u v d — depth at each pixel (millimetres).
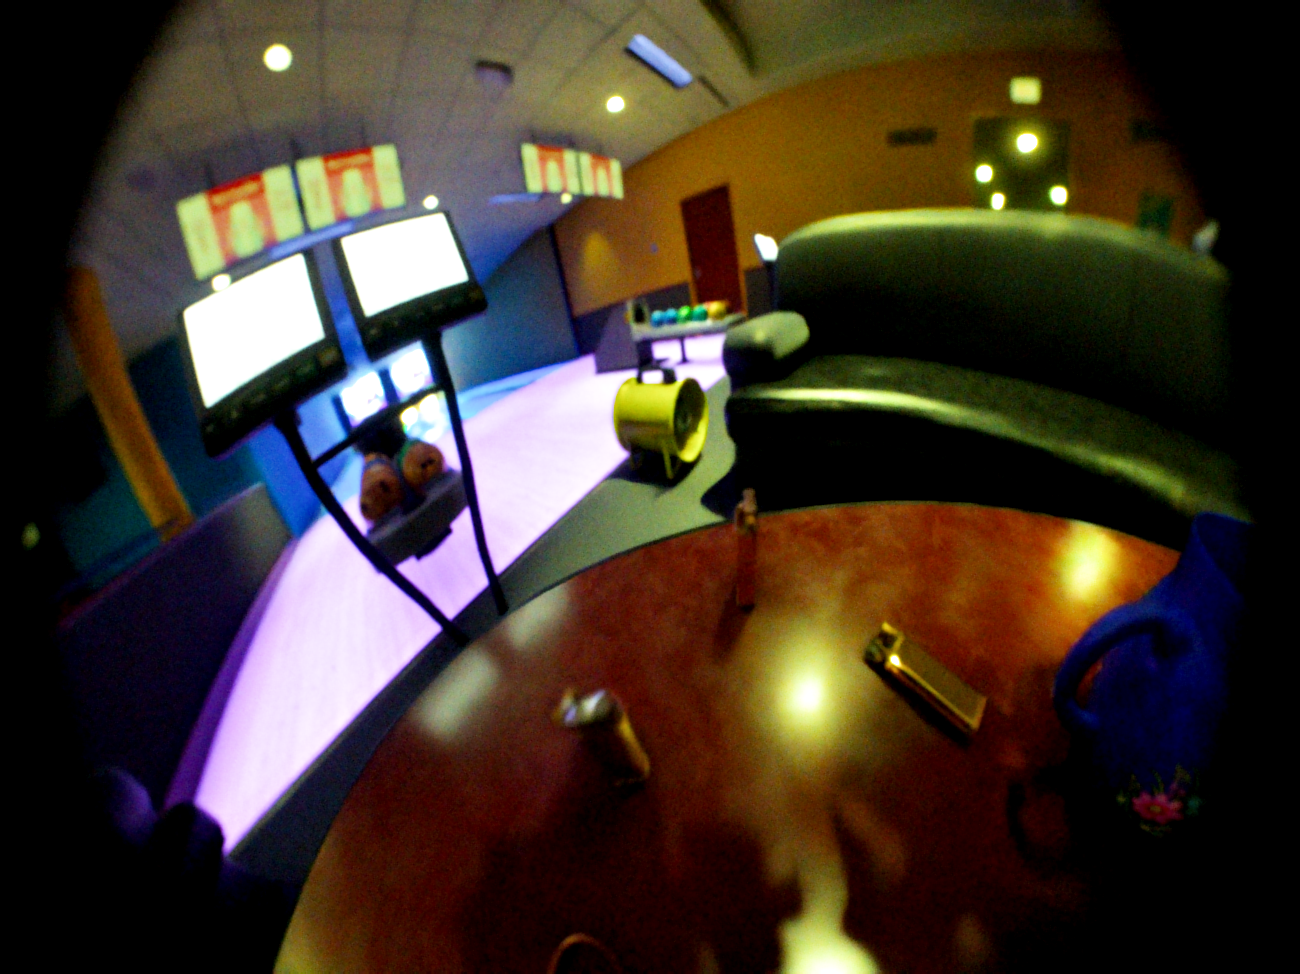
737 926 81
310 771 549
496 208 4167
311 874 84
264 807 407
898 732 117
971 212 520
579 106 2438
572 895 102
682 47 1816
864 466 1112
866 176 2487
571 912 95
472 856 116
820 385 797
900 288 786
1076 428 309
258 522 1931
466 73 1432
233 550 1354
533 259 6935
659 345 5589
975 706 95
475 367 12268
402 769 157
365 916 77
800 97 2433
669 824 123
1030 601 121
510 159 2982
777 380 1016
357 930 70
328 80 764
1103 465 236
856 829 94
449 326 565
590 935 86
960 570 169
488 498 1916
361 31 650
